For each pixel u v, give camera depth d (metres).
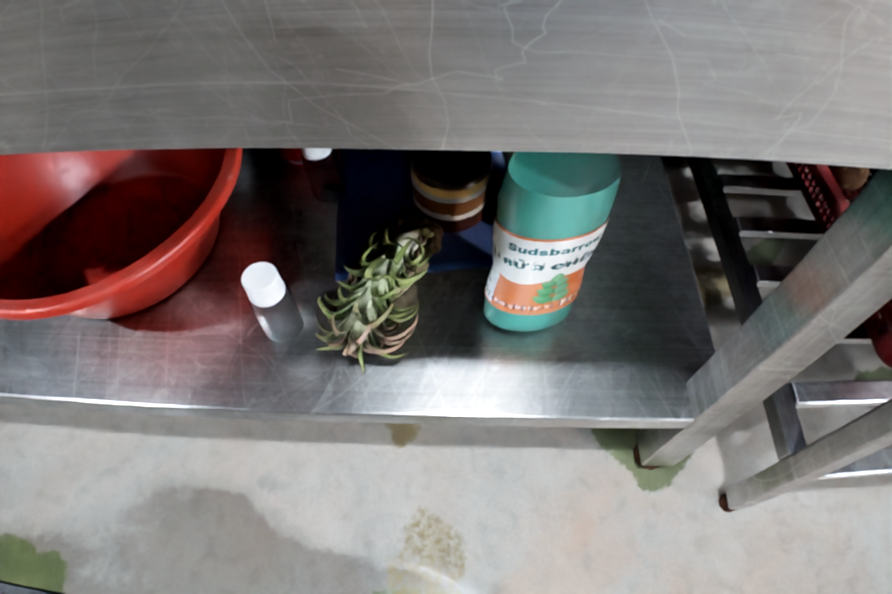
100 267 0.552
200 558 0.555
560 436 0.633
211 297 0.534
